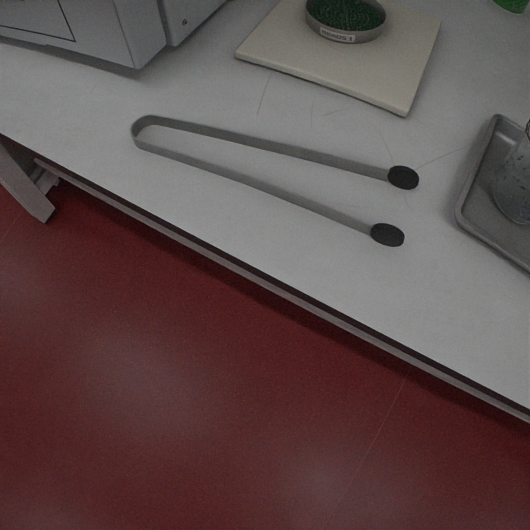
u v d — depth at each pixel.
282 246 0.371
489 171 0.395
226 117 0.423
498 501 0.906
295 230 0.376
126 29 0.357
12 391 1.048
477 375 0.325
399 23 0.458
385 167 0.398
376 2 0.445
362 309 0.350
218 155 0.406
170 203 0.389
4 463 0.970
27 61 0.480
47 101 0.447
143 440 1.007
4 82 0.468
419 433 0.994
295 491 0.955
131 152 0.411
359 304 0.351
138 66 0.407
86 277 1.167
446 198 0.385
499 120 0.399
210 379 1.062
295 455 0.989
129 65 0.408
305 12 0.464
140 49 0.390
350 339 1.089
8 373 1.067
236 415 1.028
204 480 0.969
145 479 0.969
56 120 0.434
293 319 1.112
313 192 0.389
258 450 0.996
